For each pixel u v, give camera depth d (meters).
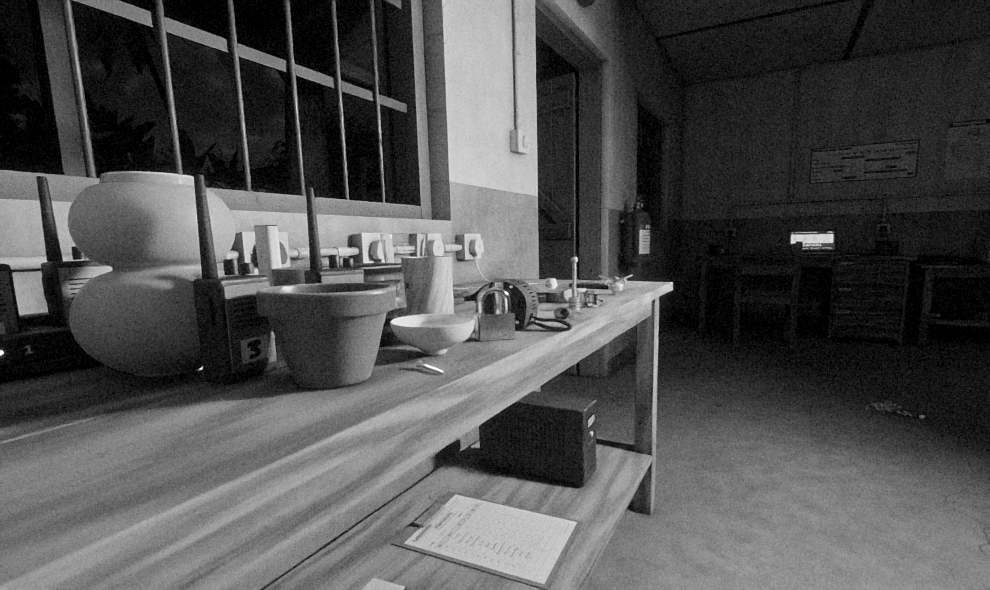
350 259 0.560
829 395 2.439
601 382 2.736
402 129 1.354
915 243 3.880
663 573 1.166
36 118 21.216
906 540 1.273
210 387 0.424
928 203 3.808
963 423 2.047
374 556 0.959
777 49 3.700
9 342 0.452
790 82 4.122
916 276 3.843
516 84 1.650
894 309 3.484
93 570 0.202
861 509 1.421
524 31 1.711
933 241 3.826
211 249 0.424
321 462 0.304
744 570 1.171
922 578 1.132
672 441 1.923
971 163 3.657
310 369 0.402
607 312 0.826
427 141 1.370
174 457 0.284
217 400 0.388
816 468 1.677
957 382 2.611
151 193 0.424
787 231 4.285
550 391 2.591
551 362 0.725
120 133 23.807
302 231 0.945
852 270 3.570
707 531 1.329
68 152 1.849
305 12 2.377
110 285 0.423
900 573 1.150
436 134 1.362
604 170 2.669
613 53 2.619
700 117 4.486
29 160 20.901
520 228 1.759
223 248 0.479
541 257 2.917
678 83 4.310
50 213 0.512
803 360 3.134
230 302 0.425
